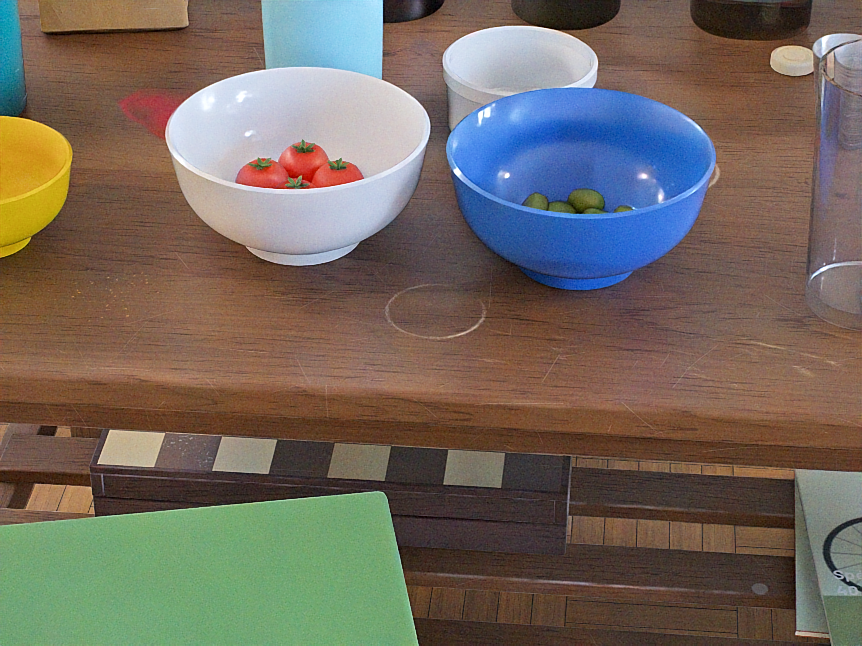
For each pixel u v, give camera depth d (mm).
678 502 1420
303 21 1233
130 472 1371
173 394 1085
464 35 1403
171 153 1140
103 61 1372
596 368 1090
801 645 1305
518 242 1105
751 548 1601
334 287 1152
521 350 1103
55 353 1101
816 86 1278
